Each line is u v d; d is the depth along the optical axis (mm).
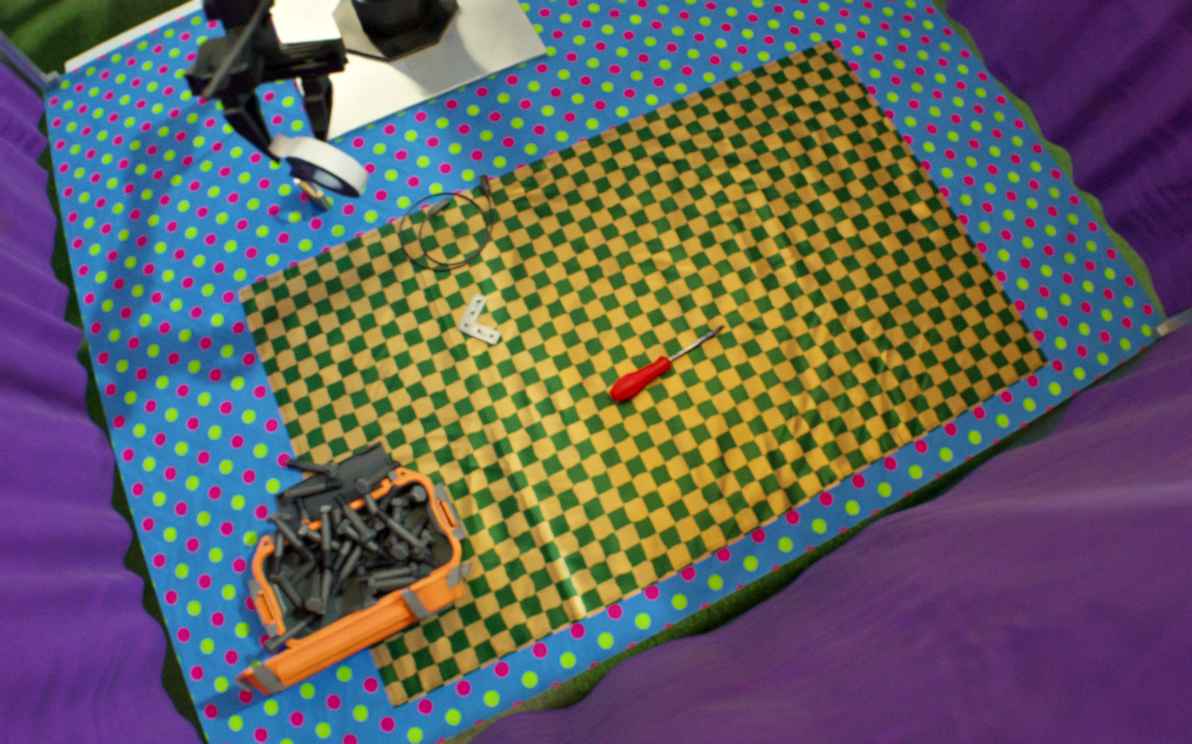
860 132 1026
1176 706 211
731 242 968
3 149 876
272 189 978
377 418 885
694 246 965
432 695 792
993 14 1024
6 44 905
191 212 966
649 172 997
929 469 883
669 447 883
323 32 1050
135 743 663
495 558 839
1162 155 864
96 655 667
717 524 857
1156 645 250
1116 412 767
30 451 704
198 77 481
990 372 922
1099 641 285
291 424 880
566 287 943
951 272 963
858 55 1070
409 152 999
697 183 994
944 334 936
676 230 971
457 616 818
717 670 622
